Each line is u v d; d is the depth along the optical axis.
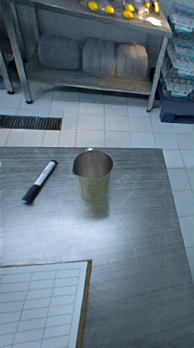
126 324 0.452
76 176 0.513
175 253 0.577
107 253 0.528
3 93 1.771
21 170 0.598
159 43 2.374
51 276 0.463
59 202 0.572
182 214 1.543
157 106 2.286
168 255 0.568
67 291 0.455
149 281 0.516
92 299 0.462
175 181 1.715
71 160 0.665
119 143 1.797
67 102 1.925
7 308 0.411
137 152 0.765
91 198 0.576
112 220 0.584
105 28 2.129
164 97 2.198
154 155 0.780
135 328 0.453
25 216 0.527
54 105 1.854
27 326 0.404
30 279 0.449
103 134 1.808
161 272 0.537
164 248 0.577
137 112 2.124
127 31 2.201
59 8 1.346
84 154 0.553
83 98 2.023
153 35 2.295
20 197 0.551
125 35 2.224
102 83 1.903
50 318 0.420
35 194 0.561
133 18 1.587
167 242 0.590
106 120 1.925
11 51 1.826
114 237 0.557
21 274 0.450
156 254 0.561
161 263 0.551
